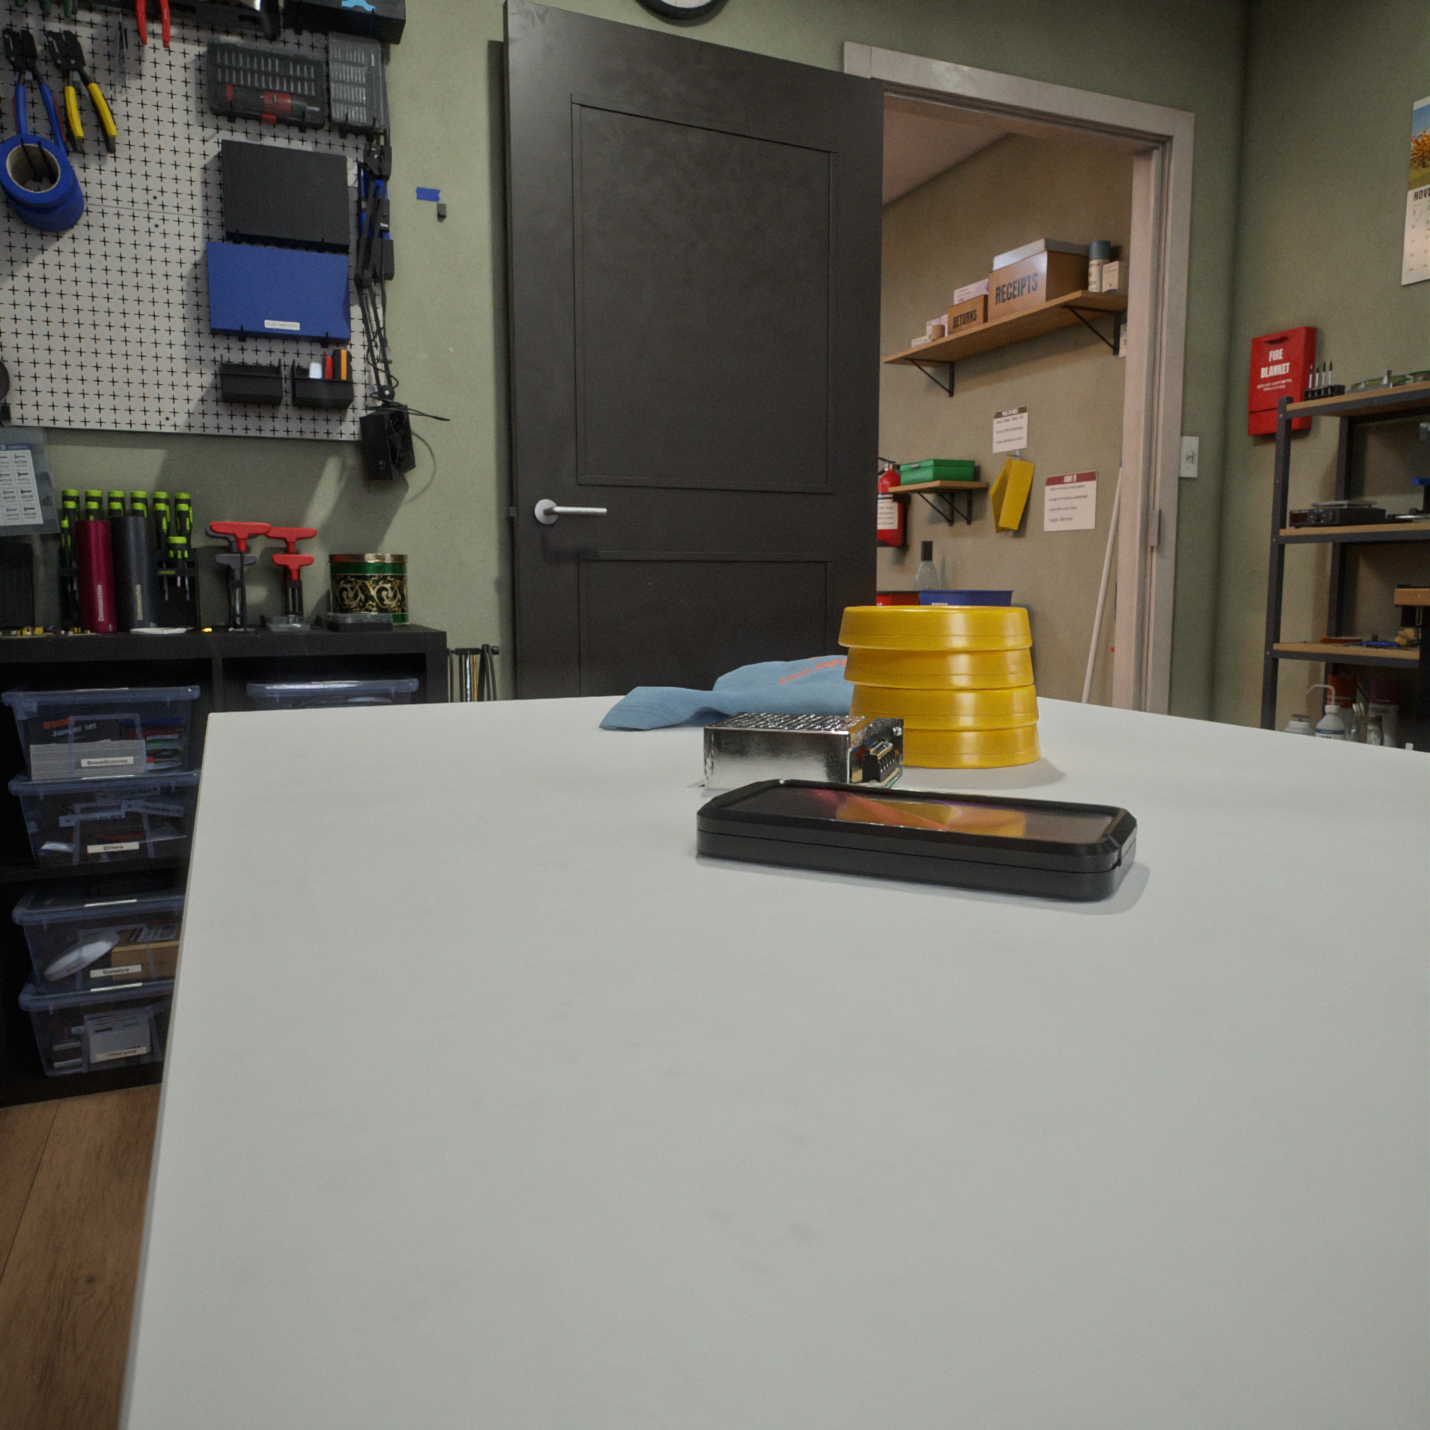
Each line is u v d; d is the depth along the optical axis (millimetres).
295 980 342
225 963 358
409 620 2444
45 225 2057
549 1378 172
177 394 2208
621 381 2469
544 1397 168
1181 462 3214
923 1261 201
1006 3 2847
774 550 2674
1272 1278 196
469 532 2473
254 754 787
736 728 645
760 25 2606
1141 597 3238
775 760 640
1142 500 3203
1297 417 2757
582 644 2488
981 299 3980
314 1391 169
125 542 2037
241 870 472
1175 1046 294
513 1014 316
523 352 2370
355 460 2367
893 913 411
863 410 2740
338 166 2231
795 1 2632
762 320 2599
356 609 2241
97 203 2123
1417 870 472
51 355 2120
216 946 374
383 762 752
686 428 2546
